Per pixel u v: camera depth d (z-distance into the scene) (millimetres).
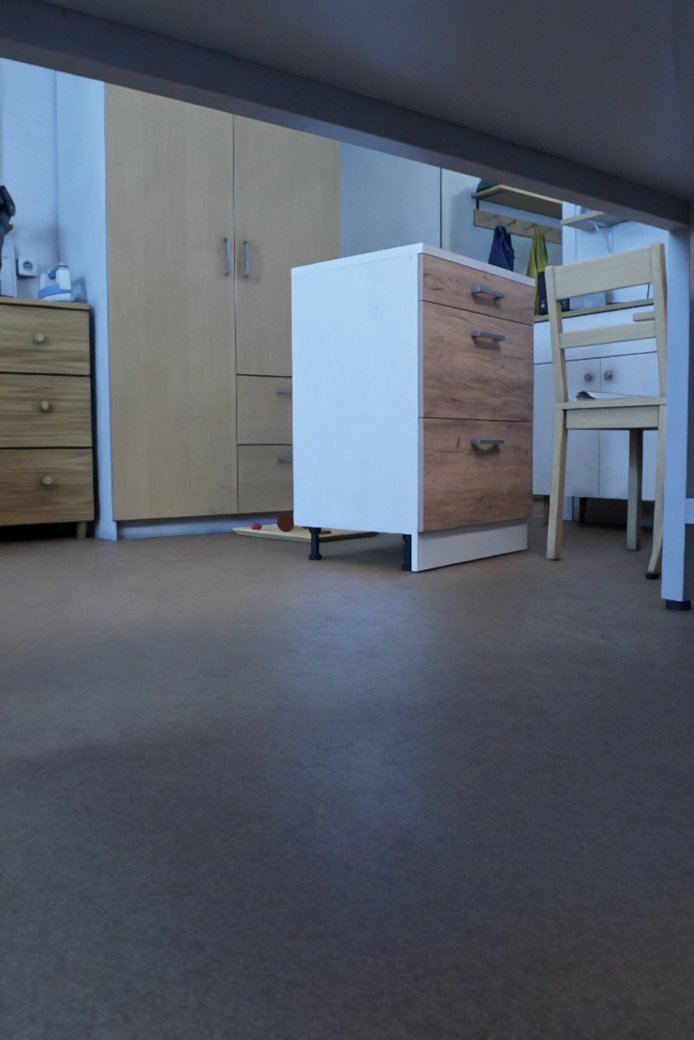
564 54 970
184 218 3013
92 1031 453
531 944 536
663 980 494
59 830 703
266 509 3296
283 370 3301
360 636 1439
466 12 875
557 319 2310
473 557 2368
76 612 1660
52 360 2893
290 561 2398
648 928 551
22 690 1119
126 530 3014
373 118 1103
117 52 890
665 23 891
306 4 857
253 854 663
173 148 2969
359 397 2243
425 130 1158
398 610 1667
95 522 3093
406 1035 451
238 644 1385
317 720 995
